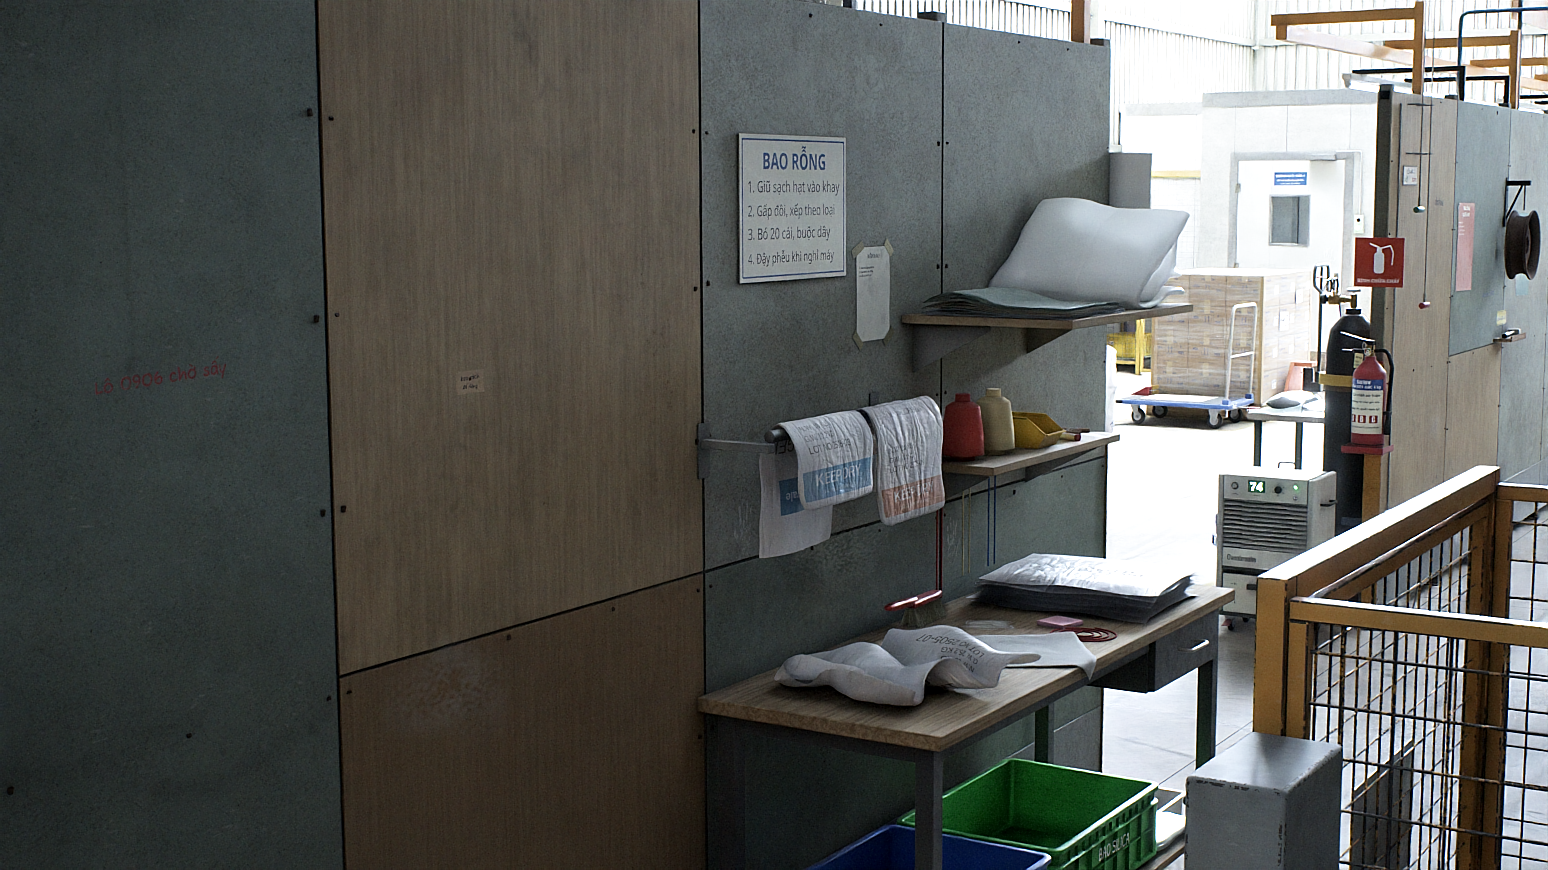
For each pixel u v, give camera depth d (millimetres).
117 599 2713
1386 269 7950
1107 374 14069
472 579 3339
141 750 2764
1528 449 10495
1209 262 18101
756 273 4013
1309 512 7803
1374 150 17187
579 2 3483
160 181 2730
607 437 3633
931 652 4063
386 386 3134
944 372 4750
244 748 2927
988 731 3895
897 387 4556
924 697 3926
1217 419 14914
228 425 2862
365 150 3061
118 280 2681
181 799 2831
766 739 4169
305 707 3028
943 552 4805
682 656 3884
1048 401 5268
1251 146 17773
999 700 3901
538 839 3535
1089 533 5558
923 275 4629
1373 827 2265
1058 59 5186
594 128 3542
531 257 3417
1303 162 17531
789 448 3964
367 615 3130
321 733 3060
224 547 2870
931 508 4306
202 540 2834
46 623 2617
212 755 2875
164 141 2731
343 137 3020
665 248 3750
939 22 4617
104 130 2645
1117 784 4874
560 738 3571
